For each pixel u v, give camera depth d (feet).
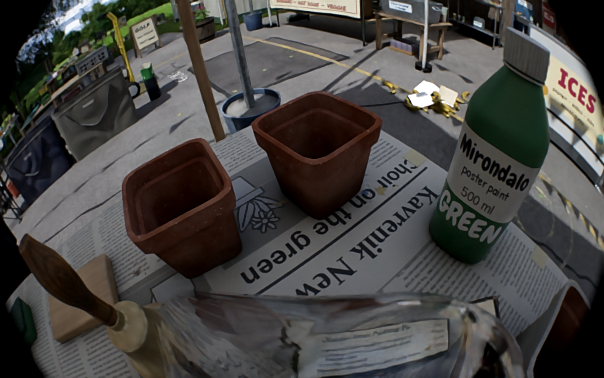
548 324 0.280
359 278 0.728
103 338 0.608
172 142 5.505
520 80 0.352
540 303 0.527
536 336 0.301
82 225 4.123
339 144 0.921
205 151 0.754
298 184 0.786
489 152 0.460
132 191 0.703
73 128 5.148
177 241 0.596
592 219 2.733
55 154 5.034
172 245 0.614
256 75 7.358
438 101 5.189
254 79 7.166
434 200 0.878
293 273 0.761
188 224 0.583
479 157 0.490
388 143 1.102
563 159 4.030
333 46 8.689
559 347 0.308
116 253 0.847
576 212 3.005
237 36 3.398
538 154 0.368
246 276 0.766
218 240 0.705
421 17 6.161
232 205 0.640
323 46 8.751
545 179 3.715
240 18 14.464
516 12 7.665
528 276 0.608
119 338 0.451
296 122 0.881
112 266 0.807
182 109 6.532
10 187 4.939
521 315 0.530
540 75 0.307
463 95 5.712
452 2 11.423
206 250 0.705
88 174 5.265
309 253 0.800
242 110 4.312
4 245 1.330
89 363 0.527
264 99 4.495
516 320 0.526
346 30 10.347
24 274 1.555
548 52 0.262
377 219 0.855
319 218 0.862
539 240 2.918
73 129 5.166
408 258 0.748
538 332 0.306
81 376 0.478
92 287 0.688
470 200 0.567
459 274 0.682
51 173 5.182
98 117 5.619
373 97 5.895
